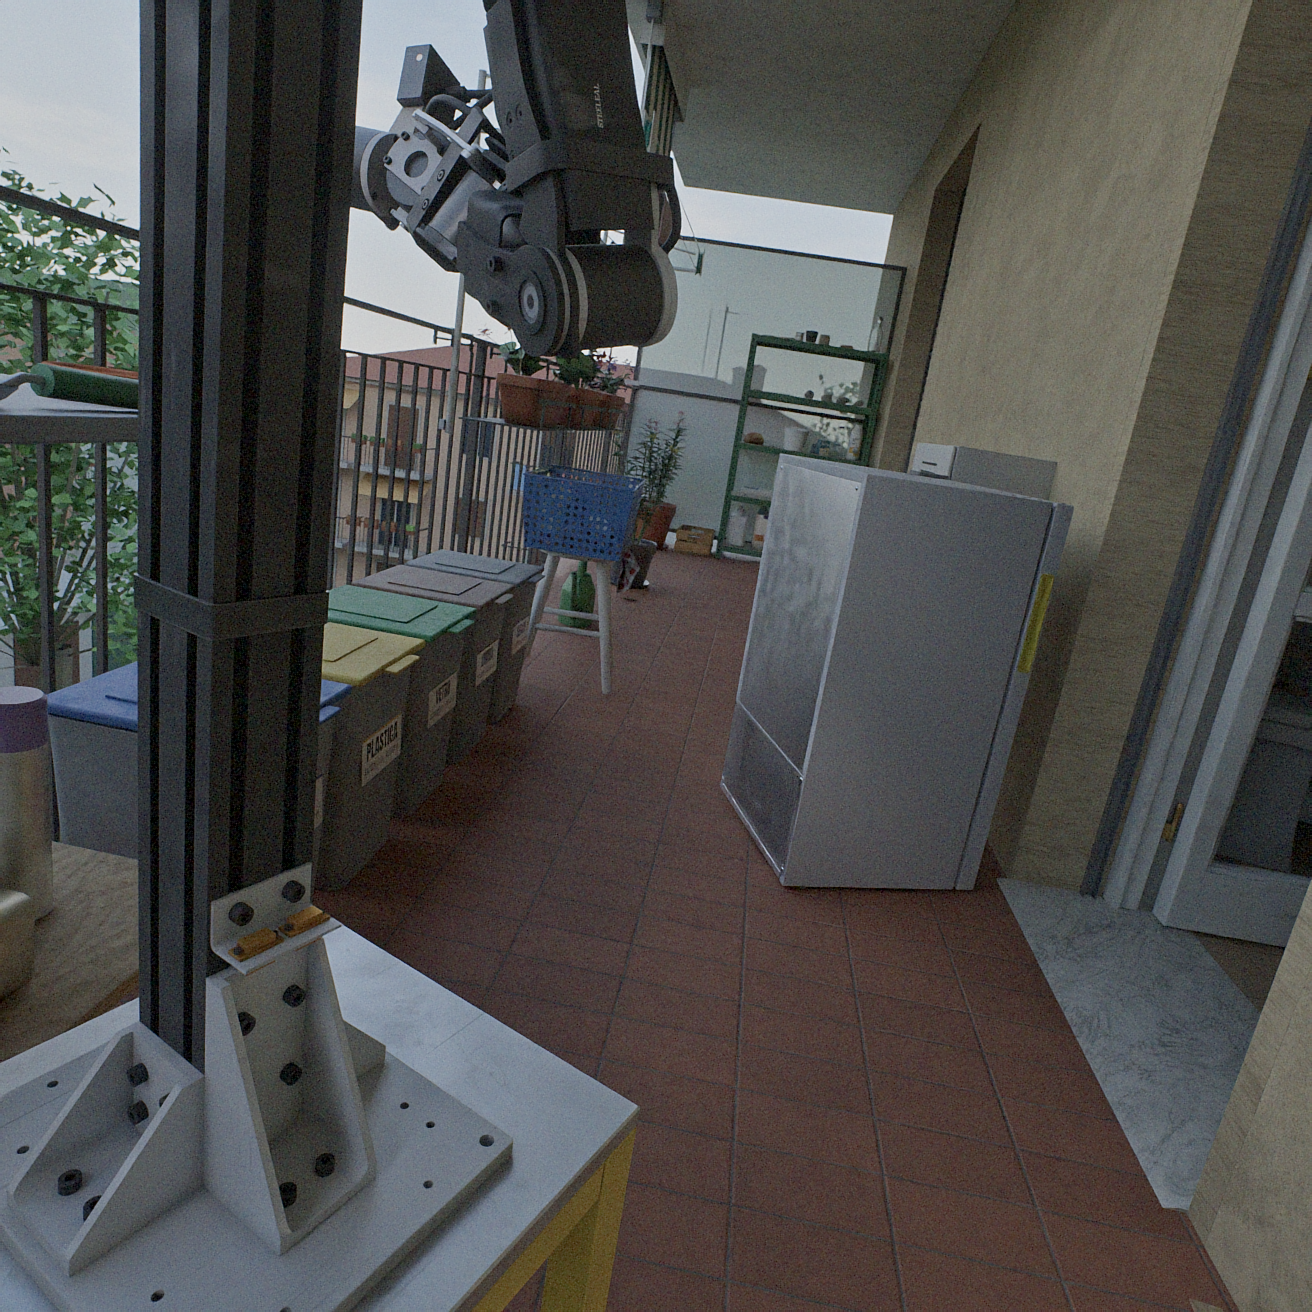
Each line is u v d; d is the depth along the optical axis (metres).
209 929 0.420
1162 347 1.737
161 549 0.393
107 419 0.654
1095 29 2.519
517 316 0.500
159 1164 0.429
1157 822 1.918
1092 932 1.846
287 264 0.367
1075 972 1.685
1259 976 1.784
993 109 3.834
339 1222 0.448
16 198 1.079
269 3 0.340
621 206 0.476
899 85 4.802
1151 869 1.985
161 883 0.435
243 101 0.335
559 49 0.444
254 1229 0.435
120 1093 0.463
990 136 3.795
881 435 5.751
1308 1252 0.947
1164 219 1.798
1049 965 1.696
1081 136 2.470
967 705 1.793
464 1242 0.459
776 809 1.888
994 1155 1.209
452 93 0.636
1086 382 2.091
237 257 0.349
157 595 0.397
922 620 1.717
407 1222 0.454
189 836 0.423
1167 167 1.829
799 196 7.374
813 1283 0.983
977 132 4.231
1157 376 1.750
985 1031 1.474
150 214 0.364
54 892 0.935
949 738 1.805
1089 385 2.068
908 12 3.990
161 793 0.422
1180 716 1.859
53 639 1.287
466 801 2.002
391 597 1.970
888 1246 1.044
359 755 1.525
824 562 1.762
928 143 5.626
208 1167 0.450
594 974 1.465
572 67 0.449
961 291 3.850
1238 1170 1.076
